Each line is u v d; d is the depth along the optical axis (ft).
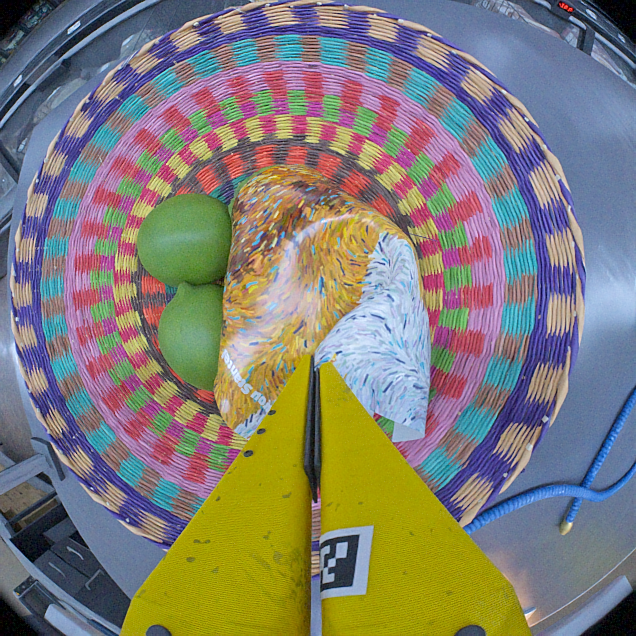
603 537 0.547
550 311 0.285
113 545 0.742
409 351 0.369
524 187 0.293
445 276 0.471
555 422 0.576
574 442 0.570
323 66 0.372
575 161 0.525
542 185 0.263
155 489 0.394
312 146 0.532
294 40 0.326
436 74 0.292
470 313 0.426
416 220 0.497
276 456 0.185
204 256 0.458
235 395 0.375
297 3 0.244
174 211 0.423
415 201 0.485
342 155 0.522
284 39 0.323
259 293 0.372
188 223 0.426
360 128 0.461
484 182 0.356
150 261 0.442
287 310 0.382
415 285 0.357
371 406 0.353
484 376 0.376
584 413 0.564
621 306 0.533
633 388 0.533
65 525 2.974
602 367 0.552
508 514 0.598
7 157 1.249
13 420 4.503
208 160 0.543
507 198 0.329
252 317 0.371
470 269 0.428
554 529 0.582
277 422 0.230
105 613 1.262
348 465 0.167
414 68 0.306
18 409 4.411
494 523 0.603
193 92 0.403
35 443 0.703
